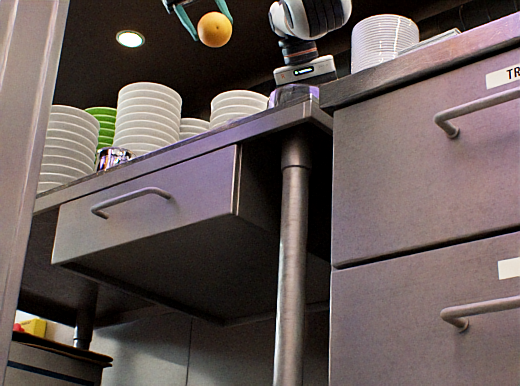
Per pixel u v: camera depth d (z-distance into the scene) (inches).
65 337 99.37
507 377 38.02
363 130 48.35
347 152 48.53
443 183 43.72
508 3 161.05
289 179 52.77
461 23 166.54
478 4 165.47
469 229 41.84
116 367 92.05
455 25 167.27
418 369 40.93
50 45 41.80
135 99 79.99
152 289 68.18
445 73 46.11
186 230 56.87
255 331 81.48
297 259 50.59
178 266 63.14
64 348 74.07
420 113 46.22
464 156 43.49
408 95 47.18
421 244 43.30
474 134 43.58
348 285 45.25
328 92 50.44
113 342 93.77
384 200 45.71
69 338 98.84
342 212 47.23
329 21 51.84
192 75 206.12
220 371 82.51
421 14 180.61
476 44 44.87
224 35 65.00
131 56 200.15
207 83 208.98
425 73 46.64
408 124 46.48
